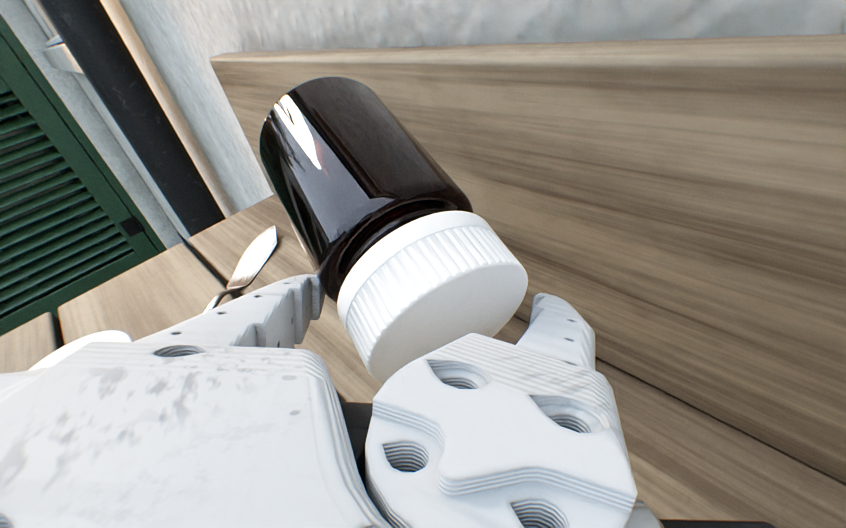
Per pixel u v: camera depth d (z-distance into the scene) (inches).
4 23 59.96
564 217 6.36
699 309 5.52
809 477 5.54
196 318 3.00
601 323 7.02
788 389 5.21
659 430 6.43
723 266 4.97
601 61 4.74
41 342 12.11
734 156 4.27
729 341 5.45
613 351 7.18
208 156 27.03
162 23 19.17
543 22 6.13
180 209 27.98
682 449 6.15
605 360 7.46
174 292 12.73
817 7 4.06
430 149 7.87
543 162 6.09
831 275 4.21
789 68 3.61
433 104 7.14
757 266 4.69
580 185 5.83
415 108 7.54
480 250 3.33
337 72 8.76
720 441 6.12
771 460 5.79
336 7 9.42
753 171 4.22
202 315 3.05
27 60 62.61
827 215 3.97
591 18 5.62
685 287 5.49
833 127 3.60
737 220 4.58
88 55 22.41
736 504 5.48
